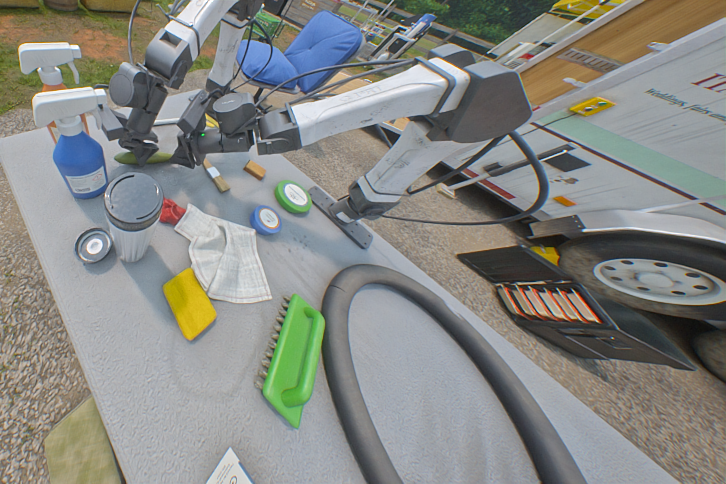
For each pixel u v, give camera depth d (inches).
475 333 15.46
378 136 103.34
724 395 52.61
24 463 23.58
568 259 65.56
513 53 155.64
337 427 11.50
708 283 52.35
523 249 50.81
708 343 55.70
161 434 9.88
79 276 13.14
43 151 18.48
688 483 38.10
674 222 53.22
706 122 48.06
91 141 12.54
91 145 12.54
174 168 20.88
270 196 21.56
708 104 47.24
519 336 49.44
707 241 53.09
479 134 10.08
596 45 85.94
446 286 53.79
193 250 15.77
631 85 52.32
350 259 18.89
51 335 30.70
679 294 55.63
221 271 14.26
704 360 56.11
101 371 10.73
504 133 9.83
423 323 16.61
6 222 38.93
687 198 52.79
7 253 35.87
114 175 18.64
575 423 14.54
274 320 14.18
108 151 20.26
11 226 38.70
